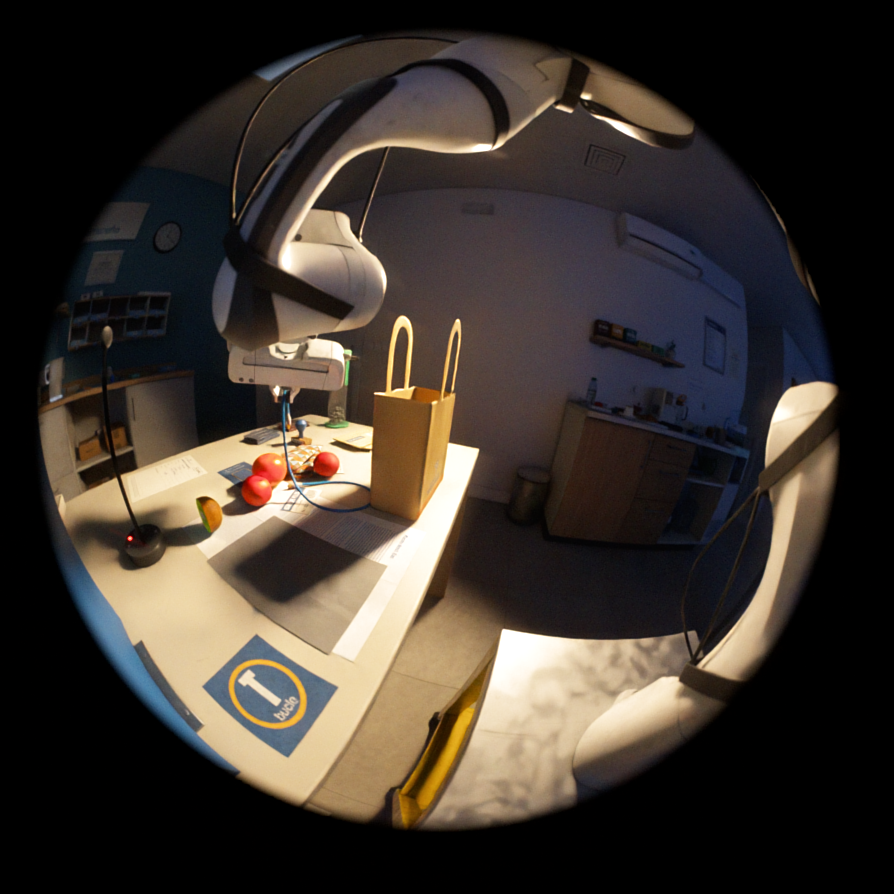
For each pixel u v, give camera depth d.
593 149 0.584
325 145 0.066
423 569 0.298
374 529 0.364
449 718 0.329
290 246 0.143
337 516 0.377
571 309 1.498
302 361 0.339
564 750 0.065
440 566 0.950
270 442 0.621
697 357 1.229
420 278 1.727
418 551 0.331
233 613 0.154
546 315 1.561
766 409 1.072
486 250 1.550
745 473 1.416
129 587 0.078
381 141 0.080
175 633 0.084
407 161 1.113
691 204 0.506
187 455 0.426
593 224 1.250
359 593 0.240
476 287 1.642
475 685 0.269
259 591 0.197
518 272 1.535
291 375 0.349
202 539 0.228
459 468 0.646
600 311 1.437
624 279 1.308
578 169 0.847
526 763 0.061
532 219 1.384
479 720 0.130
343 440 0.686
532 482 1.547
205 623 0.121
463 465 0.669
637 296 1.309
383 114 0.057
